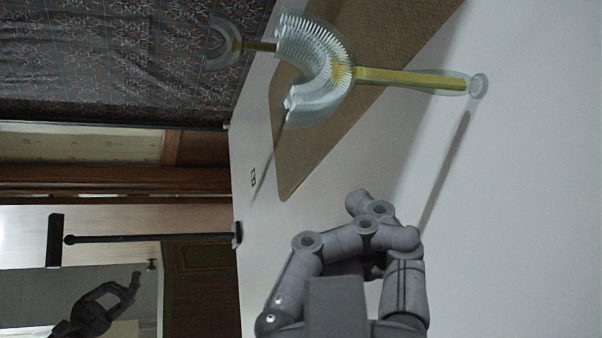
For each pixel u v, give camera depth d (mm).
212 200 2012
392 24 472
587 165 269
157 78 1075
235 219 1219
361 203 188
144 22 896
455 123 383
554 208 290
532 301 306
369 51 518
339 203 600
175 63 1030
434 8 405
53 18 855
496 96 339
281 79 833
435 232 407
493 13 343
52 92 1075
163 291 1802
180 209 2017
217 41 977
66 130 1527
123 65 1014
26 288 3660
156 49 977
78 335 599
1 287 3606
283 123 818
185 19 902
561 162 286
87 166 1758
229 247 2123
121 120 1221
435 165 408
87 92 1093
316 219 675
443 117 398
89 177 1743
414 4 435
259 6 893
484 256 349
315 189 680
